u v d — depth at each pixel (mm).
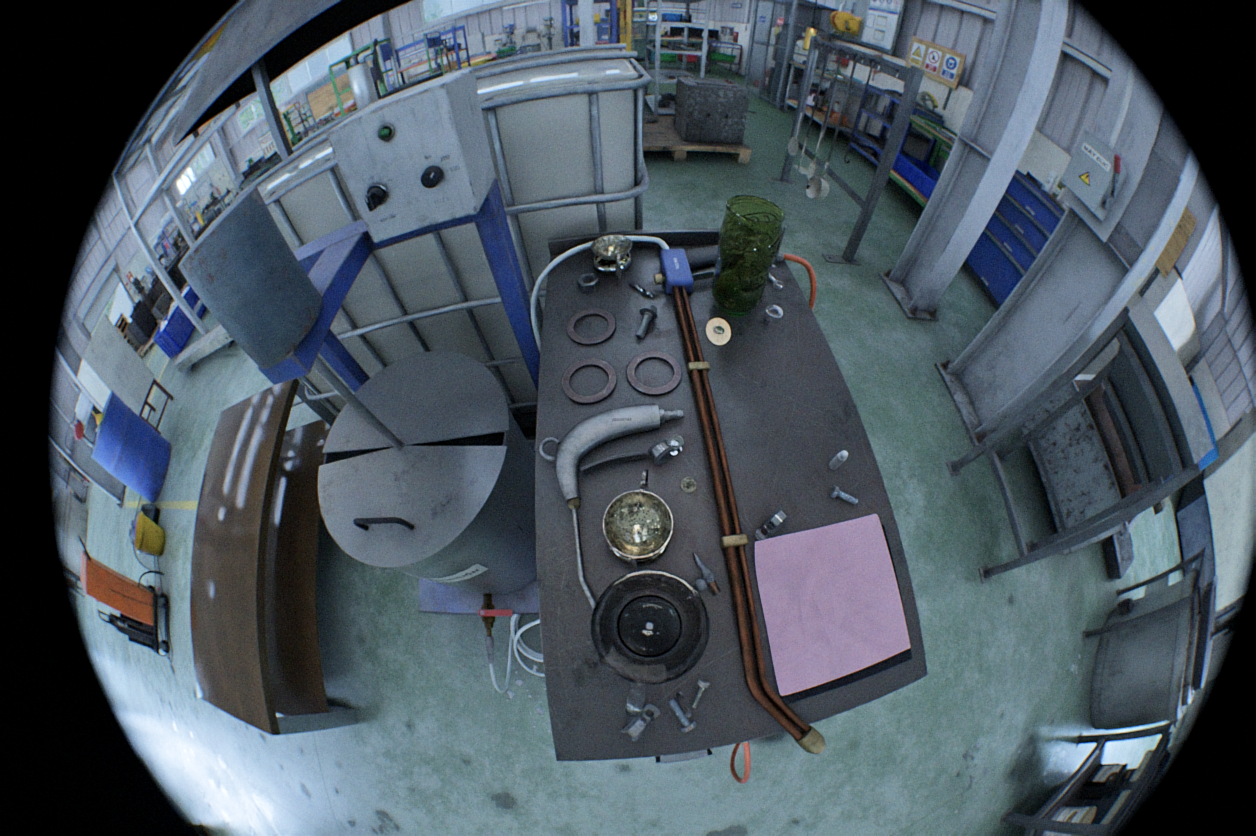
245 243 166
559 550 378
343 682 849
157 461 981
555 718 296
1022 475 1302
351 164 253
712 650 334
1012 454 1356
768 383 483
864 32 2134
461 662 958
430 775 745
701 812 759
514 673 960
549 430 443
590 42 1012
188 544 922
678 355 500
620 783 808
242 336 216
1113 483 759
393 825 592
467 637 999
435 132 263
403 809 645
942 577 1102
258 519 682
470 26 4893
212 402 1391
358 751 726
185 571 841
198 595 510
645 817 749
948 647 974
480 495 539
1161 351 275
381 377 642
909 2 1309
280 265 222
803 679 316
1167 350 253
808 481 420
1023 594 1032
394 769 726
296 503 991
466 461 564
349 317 692
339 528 495
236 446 785
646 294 556
